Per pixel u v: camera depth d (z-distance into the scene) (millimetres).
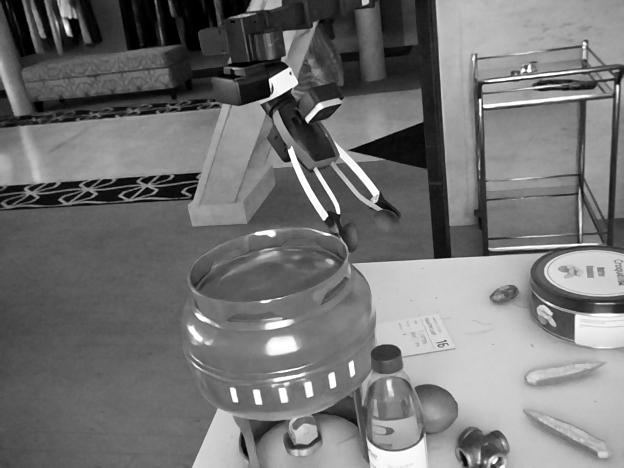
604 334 974
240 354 677
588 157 2947
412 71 6628
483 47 2842
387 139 4642
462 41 2849
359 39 6406
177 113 6437
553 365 966
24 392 2453
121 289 3112
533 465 802
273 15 1063
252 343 675
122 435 2145
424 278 1252
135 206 4151
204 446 916
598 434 833
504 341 1036
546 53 2801
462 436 827
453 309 1140
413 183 3812
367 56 6422
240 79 916
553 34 2765
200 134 5565
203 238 3526
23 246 3801
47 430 2228
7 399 2429
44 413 2317
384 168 4120
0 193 4813
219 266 811
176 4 7900
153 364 2493
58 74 7196
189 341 721
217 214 3630
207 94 7100
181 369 2435
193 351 720
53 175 5062
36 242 3830
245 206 3597
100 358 2587
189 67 7366
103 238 3736
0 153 5959
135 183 4572
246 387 691
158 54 6891
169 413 2211
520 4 2742
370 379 997
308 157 923
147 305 2929
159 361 2506
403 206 3525
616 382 915
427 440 864
